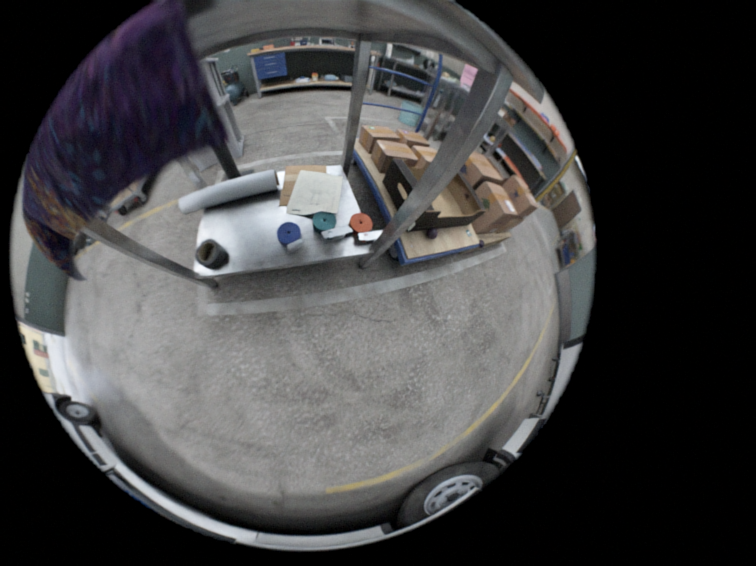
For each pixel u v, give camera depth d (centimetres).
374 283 70.8
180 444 35.4
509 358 37.2
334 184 67.9
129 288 75.9
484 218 51.8
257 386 56.0
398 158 54.0
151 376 53.7
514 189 37.1
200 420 46.2
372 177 69.4
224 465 33.0
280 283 73.5
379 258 75.2
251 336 64.9
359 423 45.9
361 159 75.7
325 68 175.9
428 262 72.4
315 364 59.3
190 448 35.5
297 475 32.6
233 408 51.0
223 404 51.6
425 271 70.7
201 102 6.0
